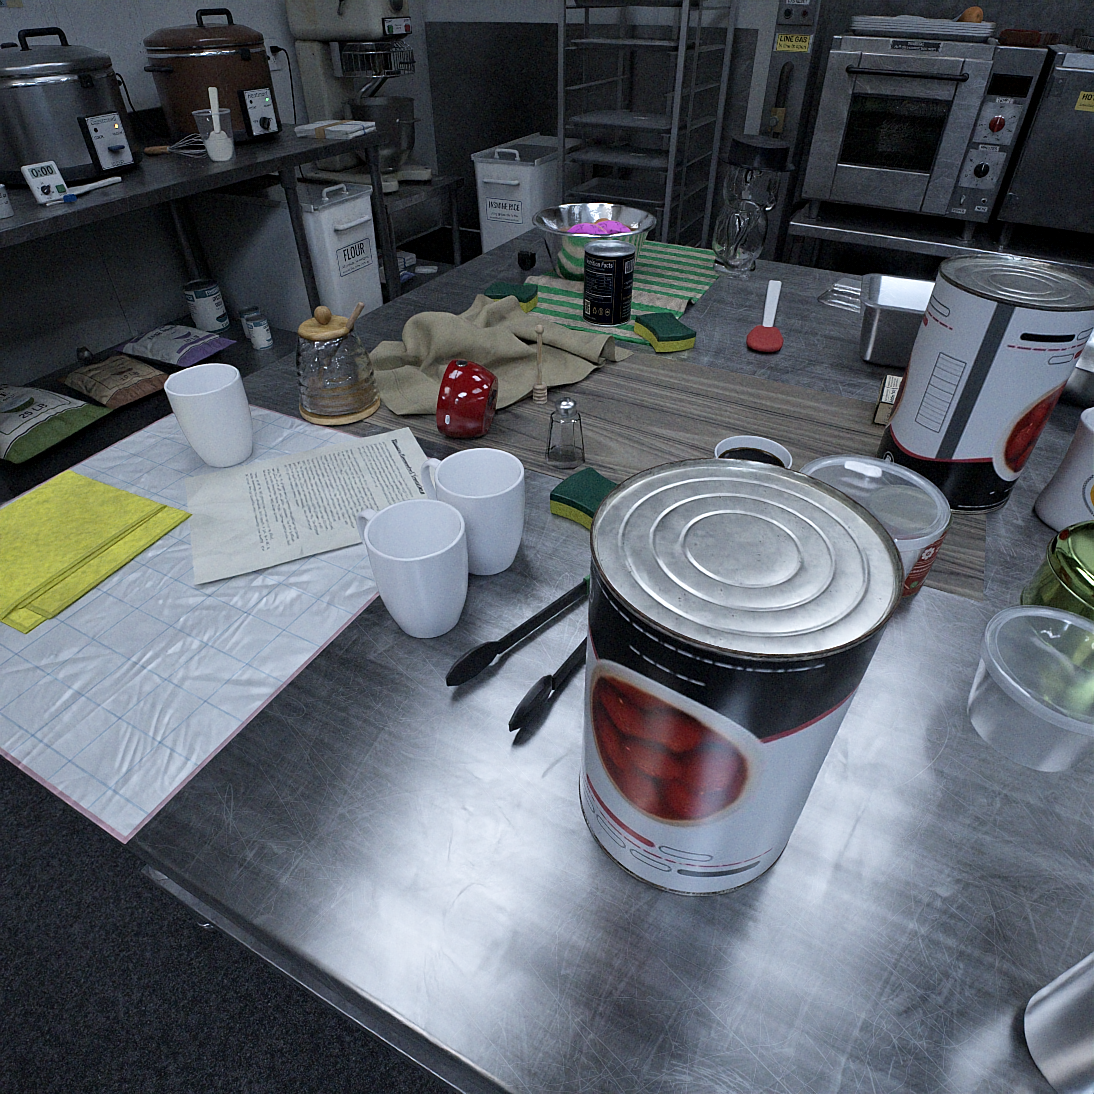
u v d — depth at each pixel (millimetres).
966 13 2148
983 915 431
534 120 3587
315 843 470
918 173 2321
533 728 544
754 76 3025
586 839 473
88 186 1832
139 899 1262
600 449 863
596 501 732
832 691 318
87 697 564
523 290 1217
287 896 442
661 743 352
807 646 299
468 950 417
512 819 484
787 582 331
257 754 524
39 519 741
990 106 2156
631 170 3511
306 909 436
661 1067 370
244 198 2498
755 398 969
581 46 2678
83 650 604
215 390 762
